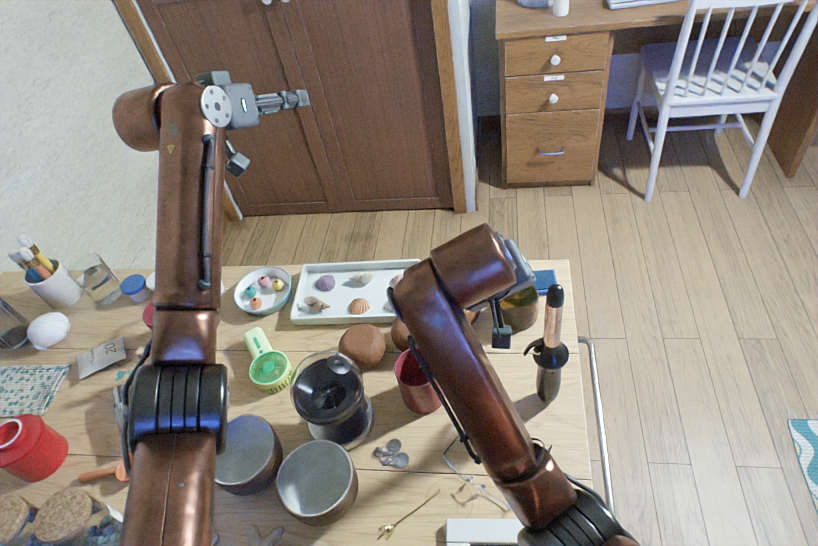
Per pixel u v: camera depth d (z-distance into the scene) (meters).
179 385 0.579
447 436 0.971
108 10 1.876
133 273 1.372
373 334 1.062
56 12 1.659
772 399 1.703
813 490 1.518
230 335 1.195
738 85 2.017
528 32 1.935
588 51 1.975
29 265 1.256
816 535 1.450
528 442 0.645
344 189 2.459
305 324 1.178
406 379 1.035
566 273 1.170
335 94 2.111
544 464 0.632
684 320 1.932
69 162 1.700
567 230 2.295
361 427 0.986
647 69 2.266
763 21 2.246
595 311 2.013
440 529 0.871
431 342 0.614
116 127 0.668
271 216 2.636
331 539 0.886
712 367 1.802
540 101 2.144
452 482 0.917
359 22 1.889
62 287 1.291
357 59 1.993
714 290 1.995
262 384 1.055
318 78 2.059
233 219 2.636
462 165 2.255
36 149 1.581
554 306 0.780
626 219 2.287
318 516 0.826
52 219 1.633
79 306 1.323
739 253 2.087
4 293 1.395
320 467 0.943
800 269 1.999
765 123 2.035
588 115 2.167
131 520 0.473
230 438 0.977
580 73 2.041
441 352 0.615
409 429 0.991
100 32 1.838
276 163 2.397
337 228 2.511
